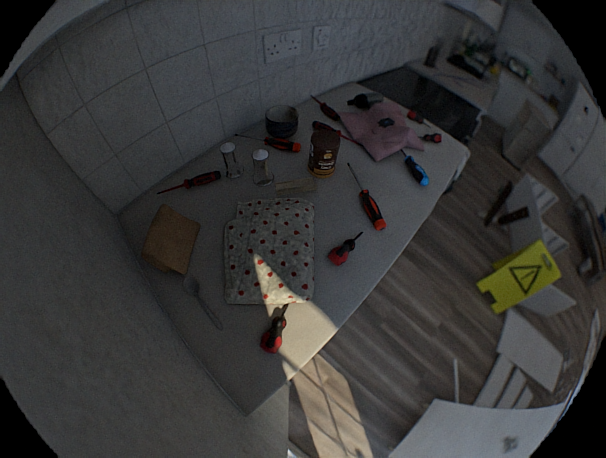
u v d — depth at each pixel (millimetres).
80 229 270
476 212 1676
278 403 569
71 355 110
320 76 756
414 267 1421
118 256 373
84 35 196
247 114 655
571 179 1852
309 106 771
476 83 1165
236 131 672
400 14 752
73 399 78
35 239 141
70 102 266
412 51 1094
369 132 689
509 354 1040
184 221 476
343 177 592
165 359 263
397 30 839
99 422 83
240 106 614
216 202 543
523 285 1014
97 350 148
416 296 1319
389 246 491
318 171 570
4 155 105
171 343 325
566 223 1677
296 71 662
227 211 530
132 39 281
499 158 2132
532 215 1306
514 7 1115
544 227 1193
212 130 602
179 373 266
